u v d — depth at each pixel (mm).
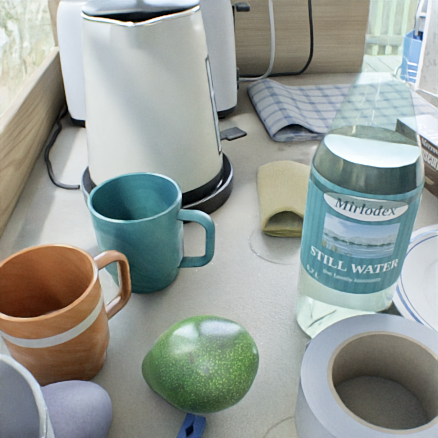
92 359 337
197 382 280
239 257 474
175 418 329
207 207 525
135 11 428
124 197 447
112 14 427
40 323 293
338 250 321
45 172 621
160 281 429
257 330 396
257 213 536
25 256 349
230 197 563
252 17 866
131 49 426
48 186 591
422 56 2468
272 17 815
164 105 459
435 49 2391
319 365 306
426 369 318
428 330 327
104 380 355
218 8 653
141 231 383
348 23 888
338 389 346
